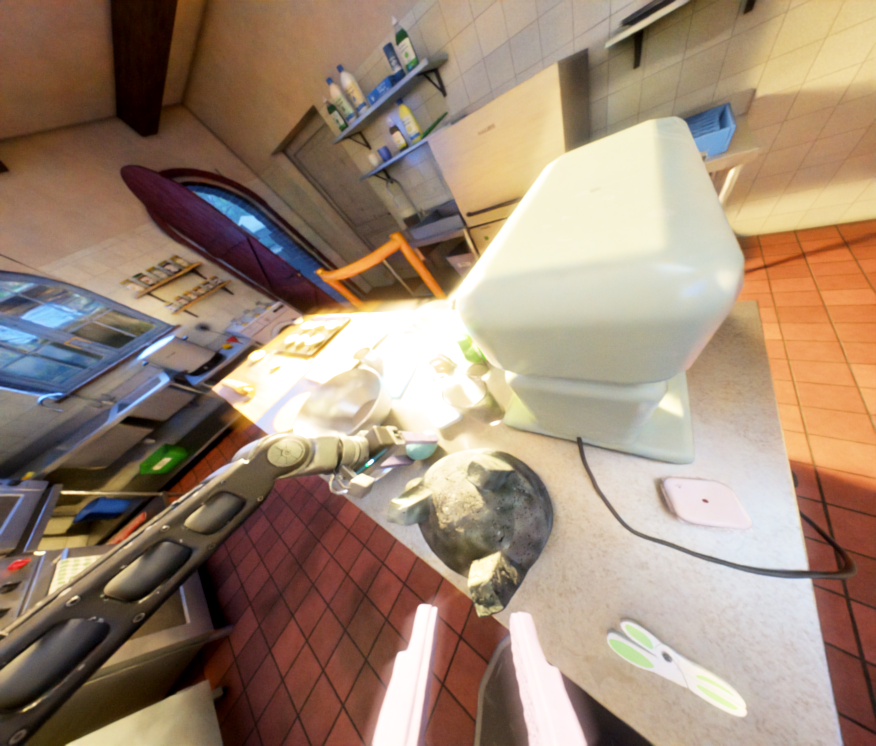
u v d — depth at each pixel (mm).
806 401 936
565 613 285
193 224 2047
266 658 1049
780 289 1286
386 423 620
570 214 156
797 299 1216
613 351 133
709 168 975
